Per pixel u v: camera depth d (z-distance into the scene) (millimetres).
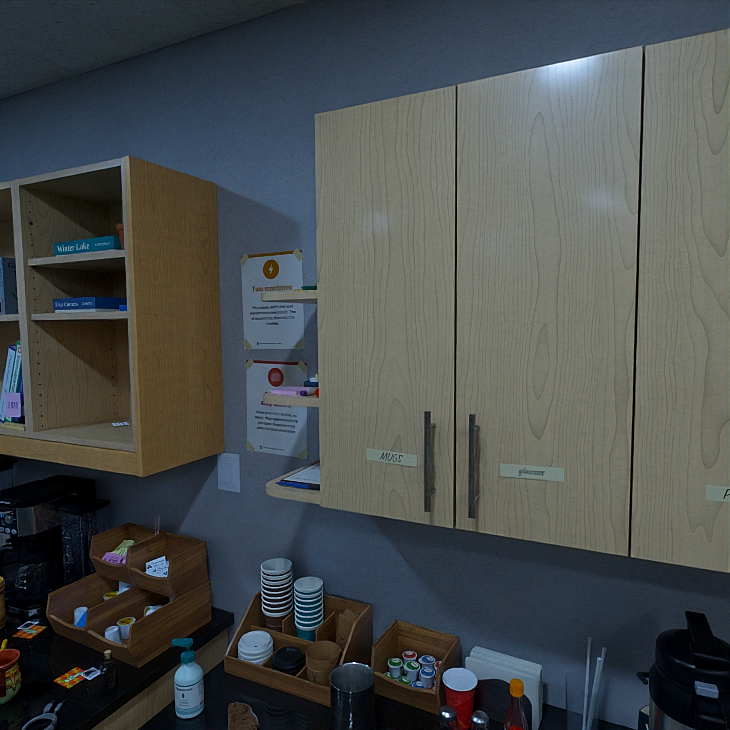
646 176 865
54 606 1650
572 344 933
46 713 1297
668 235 858
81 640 1593
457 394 1031
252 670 1424
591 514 941
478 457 1022
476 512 1032
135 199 1403
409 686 1311
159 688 1518
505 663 1280
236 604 1761
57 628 1640
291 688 1374
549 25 1218
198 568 1678
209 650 1695
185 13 1536
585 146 901
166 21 1577
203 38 1648
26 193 1616
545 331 951
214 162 1665
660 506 892
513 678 1250
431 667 1380
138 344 1423
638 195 873
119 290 1877
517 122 946
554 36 1215
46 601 1782
